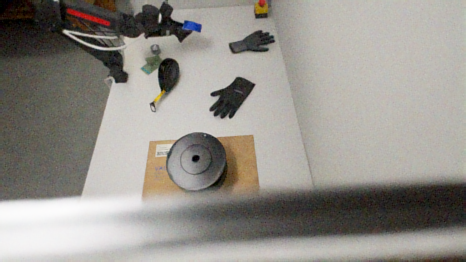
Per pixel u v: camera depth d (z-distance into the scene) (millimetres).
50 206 85
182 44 1132
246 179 775
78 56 2289
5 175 1671
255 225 80
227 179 776
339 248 76
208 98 958
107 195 764
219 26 1194
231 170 792
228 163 805
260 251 76
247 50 1097
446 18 273
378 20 393
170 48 1120
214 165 691
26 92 2069
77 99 2011
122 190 771
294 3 846
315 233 78
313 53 693
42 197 1582
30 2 2336
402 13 339
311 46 705
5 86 2113
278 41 1123
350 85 495
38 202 1565
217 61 1066
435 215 80
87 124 1876
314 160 740
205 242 78
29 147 1783
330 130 608
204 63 1061
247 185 764
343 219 81
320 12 625
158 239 79
